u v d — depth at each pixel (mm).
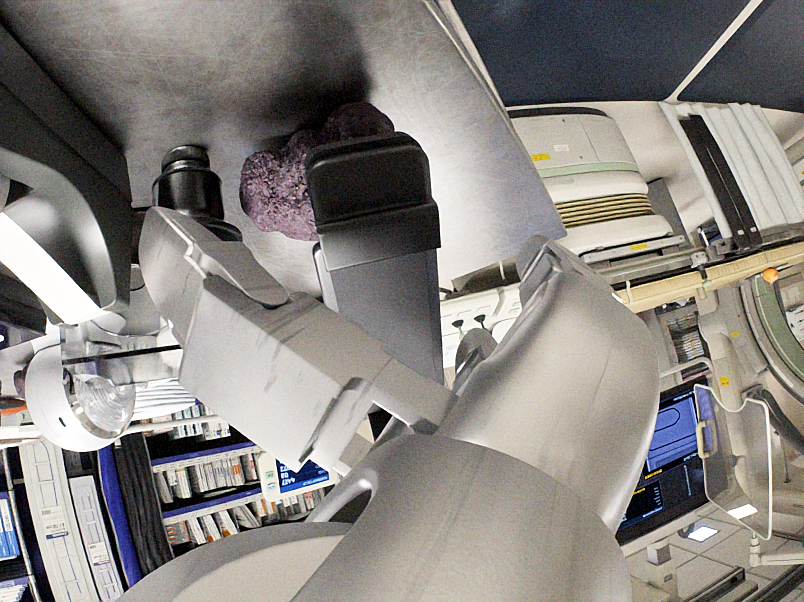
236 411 86
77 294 132
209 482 2586
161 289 100
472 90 174
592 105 1587
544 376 71
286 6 111
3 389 442
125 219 146
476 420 66
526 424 64
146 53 110
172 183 152
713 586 2180
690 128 1491
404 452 51
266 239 273
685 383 2437
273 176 168
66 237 128
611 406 69
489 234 366
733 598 1972
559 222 375
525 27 1096
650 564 2231
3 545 1529
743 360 2693
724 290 2783
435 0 474
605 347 79
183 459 2469
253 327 78
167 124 146
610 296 105
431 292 181
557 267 139
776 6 926
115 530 1975
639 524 2245
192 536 2407
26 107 87
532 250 181
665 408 2392
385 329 186
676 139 1981
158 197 152
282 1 108
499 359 81
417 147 130
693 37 1150
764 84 1443
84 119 122
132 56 109
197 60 121
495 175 260
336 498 53
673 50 1229
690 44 1191
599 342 79
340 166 127
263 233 264
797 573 1793
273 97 151
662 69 1346
